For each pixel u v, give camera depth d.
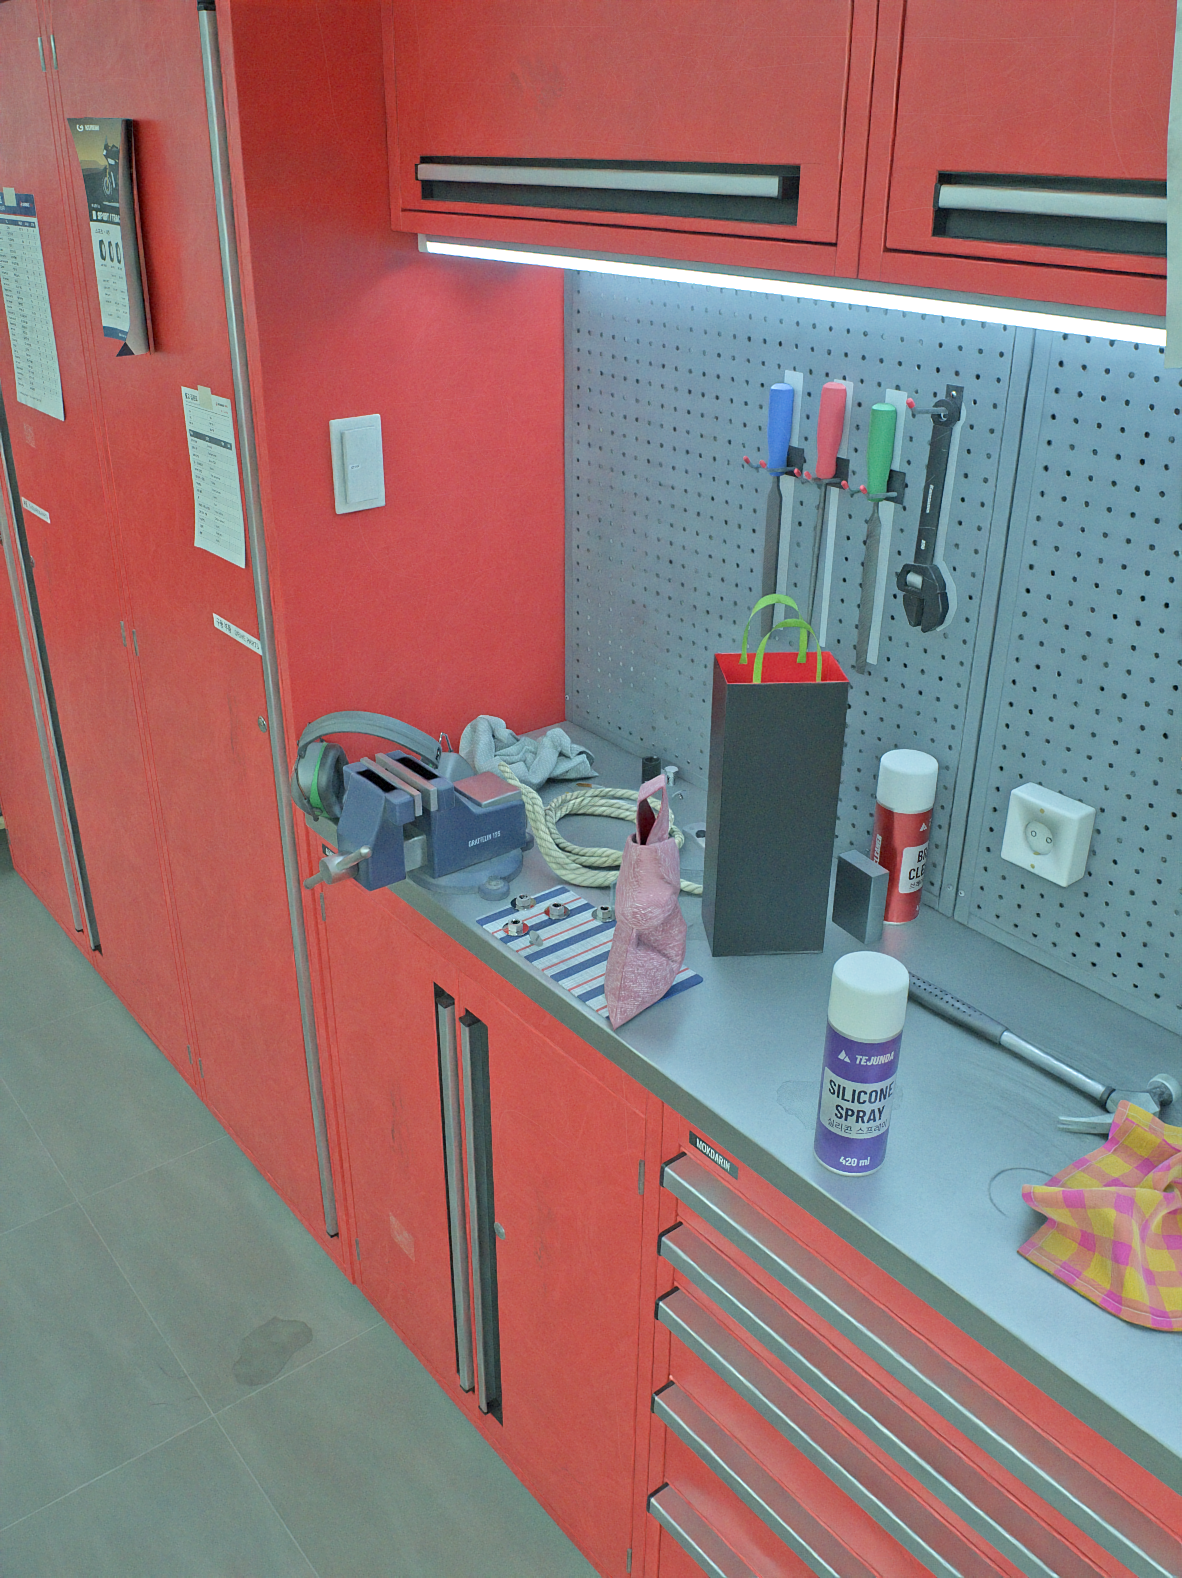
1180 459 1.209
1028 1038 1.378
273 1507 1.937
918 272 1.062
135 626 2.220
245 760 1.988
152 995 2.778
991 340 1.329
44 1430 2.047
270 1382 2.138
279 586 1.726
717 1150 1.298
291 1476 1.984
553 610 2.024
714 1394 1.430
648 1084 1.355
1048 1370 1.016
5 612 2.886
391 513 1.788
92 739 2.609
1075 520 1.312
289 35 1.480
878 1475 1.222
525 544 1.946
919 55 1.005
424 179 1.539
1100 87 0.903
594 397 1.840
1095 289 0.949
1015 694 1.426
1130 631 1.297
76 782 2.794
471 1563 1.862
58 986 3.131
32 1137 2.658
